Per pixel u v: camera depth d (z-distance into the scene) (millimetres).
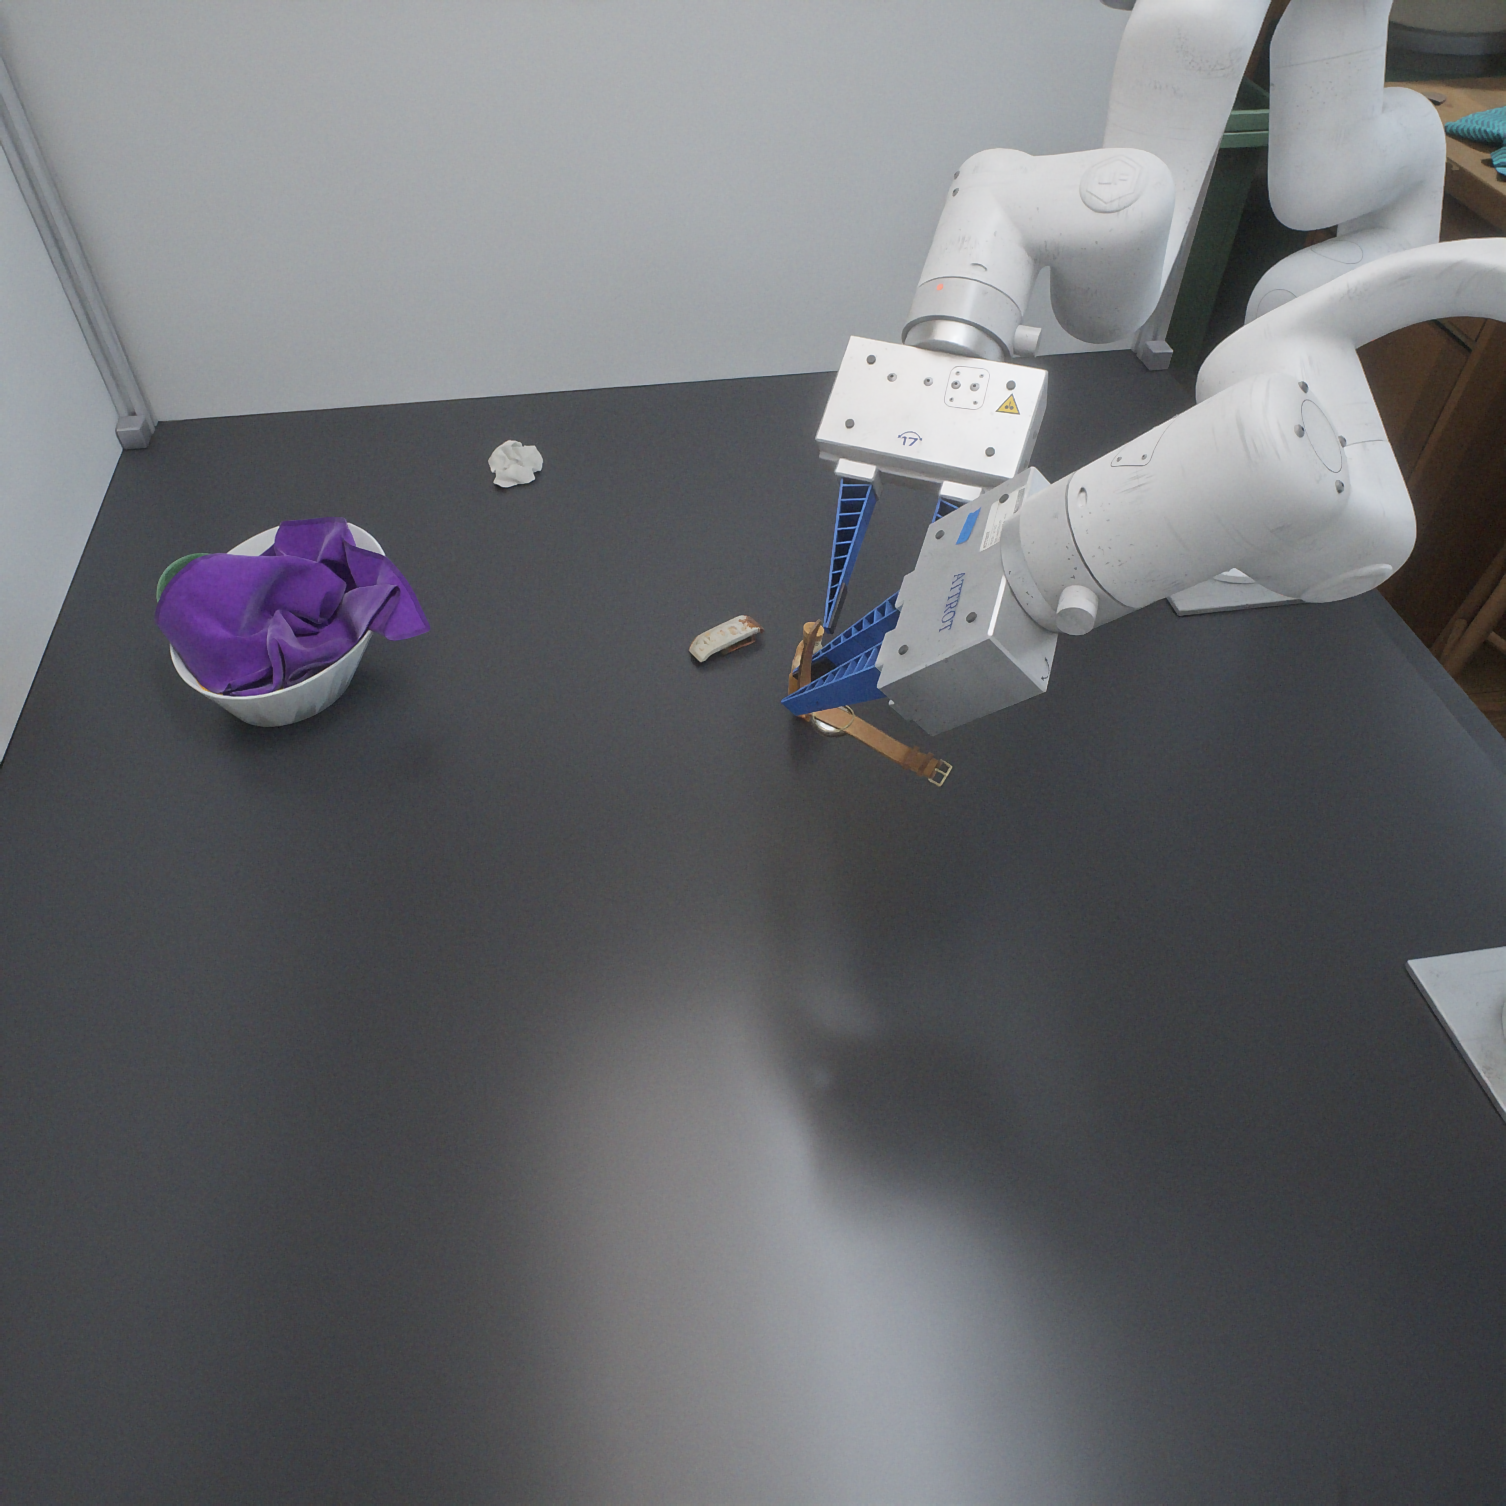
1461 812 982
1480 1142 780
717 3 1173
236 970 865
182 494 1291
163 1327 693
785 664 1104
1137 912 908
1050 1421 662
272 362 1365
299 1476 641
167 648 1113
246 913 901
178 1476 640
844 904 911
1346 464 508
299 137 1200
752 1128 782
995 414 730
